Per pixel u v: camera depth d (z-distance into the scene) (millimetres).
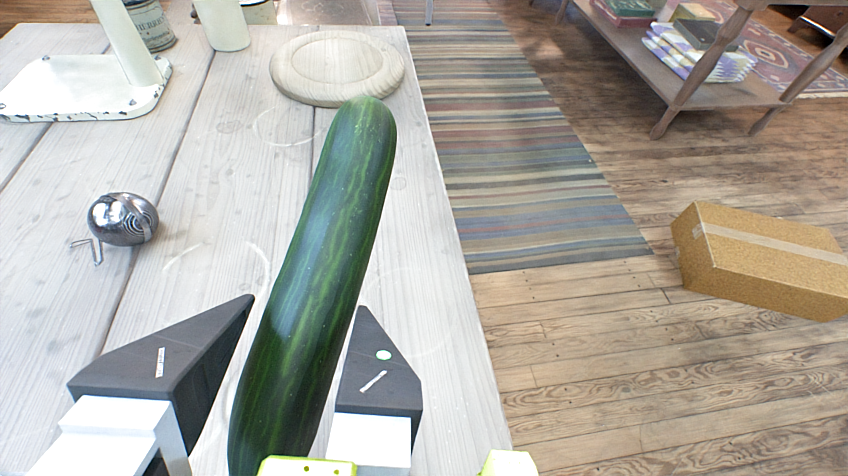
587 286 1262
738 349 1159
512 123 1807
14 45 524
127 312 298
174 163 405
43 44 531
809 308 1200
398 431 102
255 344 147
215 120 455
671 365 1111
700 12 2079
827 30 2584
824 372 1133
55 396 257
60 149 405
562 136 1772
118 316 295
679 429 1001
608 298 1239
